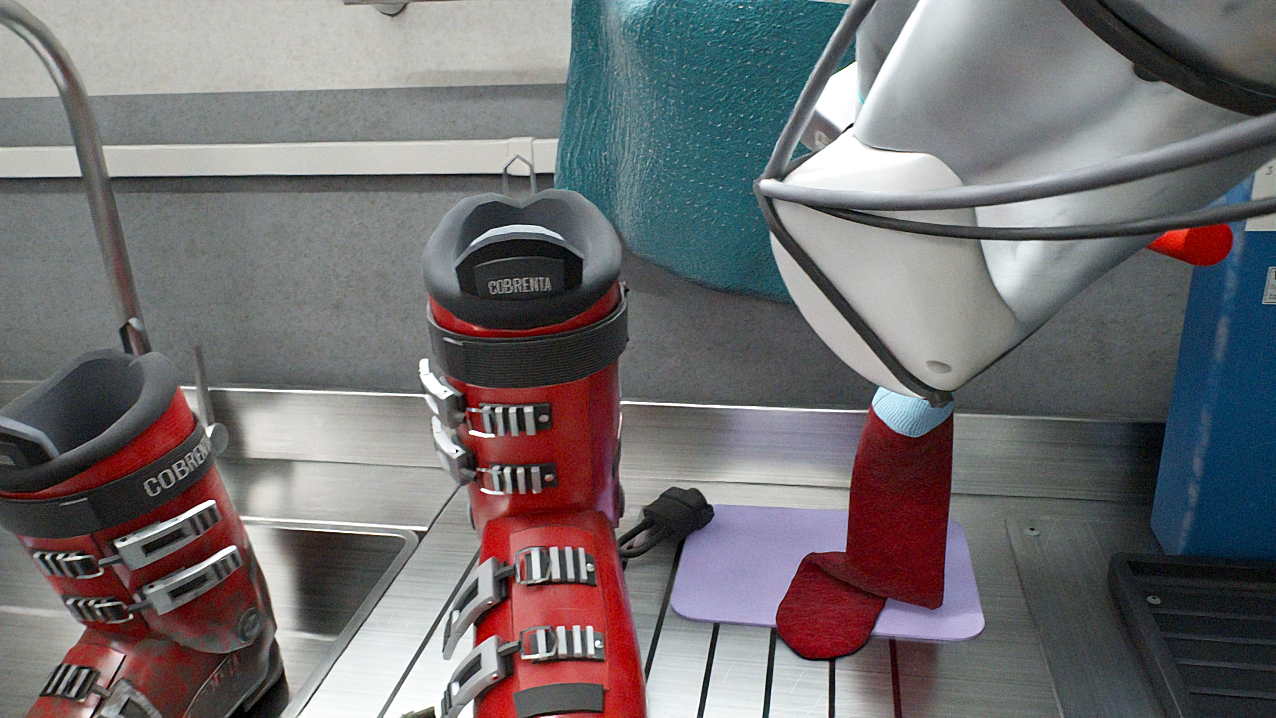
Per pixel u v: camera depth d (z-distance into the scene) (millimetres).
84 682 754
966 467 952
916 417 673
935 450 713
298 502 1008
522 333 589
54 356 1144
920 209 286
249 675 870
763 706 702
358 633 802
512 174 945
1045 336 925
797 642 755
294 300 1058
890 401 692
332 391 1054
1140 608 739
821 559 817
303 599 991
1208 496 782
